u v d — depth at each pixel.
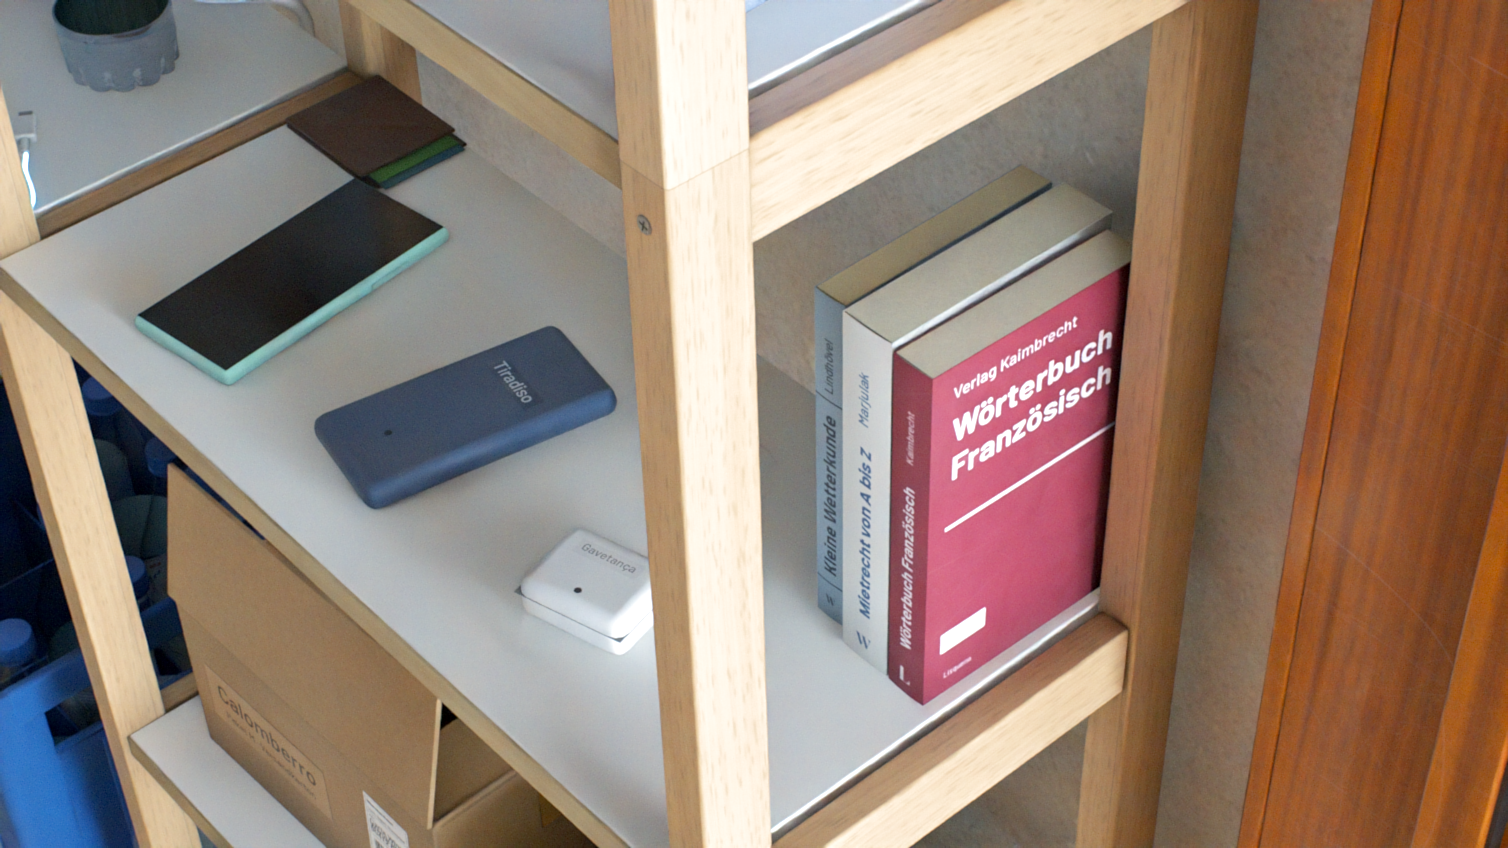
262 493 1.219
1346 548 0.963
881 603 1.097
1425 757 0.985
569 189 1.468
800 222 1.298
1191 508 1.116
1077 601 1.155
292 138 1.435
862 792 1.077
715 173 0.785
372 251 1.339
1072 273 1.032
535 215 1.377
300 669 1.428
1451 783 0.962
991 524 1.070
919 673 1.099
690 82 0.756
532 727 1.106
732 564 0.898
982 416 1.022
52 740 1.825
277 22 1.524
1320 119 0.983
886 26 0.845
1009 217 1.055
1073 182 1.116
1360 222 0.877
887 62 0.824
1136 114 1.063
